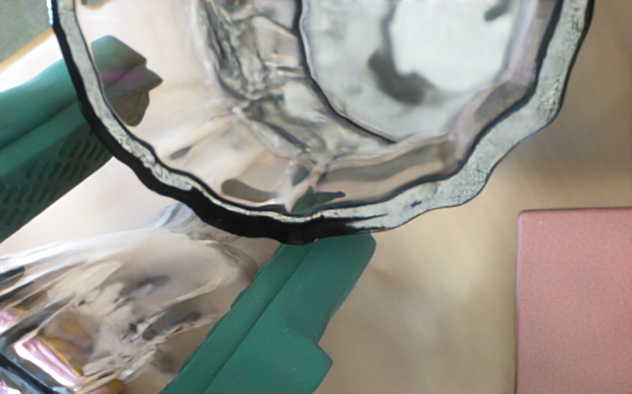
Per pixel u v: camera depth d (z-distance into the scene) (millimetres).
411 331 341
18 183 133
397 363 345
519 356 268
